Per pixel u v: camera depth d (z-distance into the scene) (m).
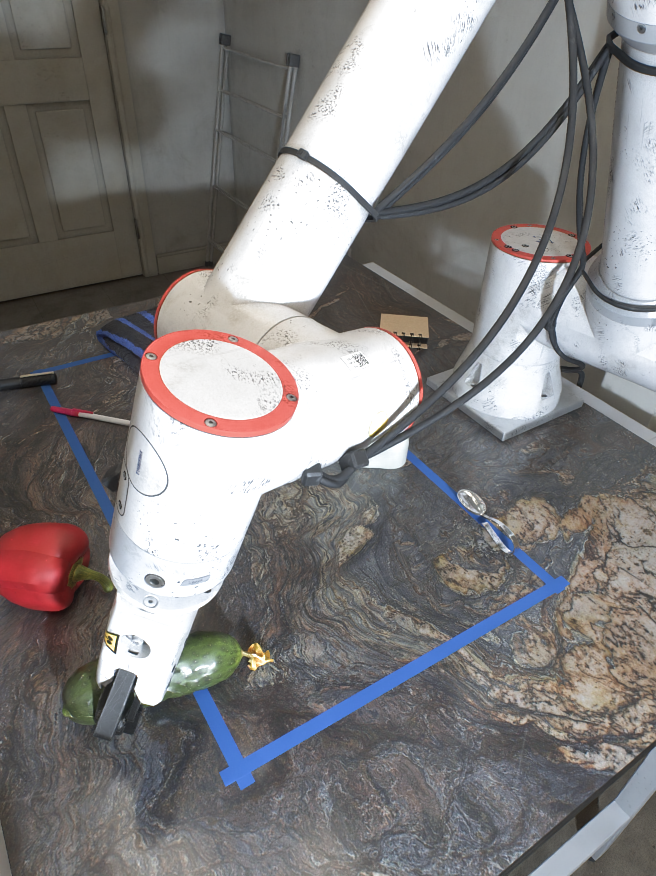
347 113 0.417
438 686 0.538
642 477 0.761
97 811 0.453
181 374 0.302
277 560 0.642
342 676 0.542
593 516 0.706
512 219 1.632
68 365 0.917
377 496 0.721
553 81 1.410
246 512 0.342
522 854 0.442
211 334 0.335
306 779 0.475
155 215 2.945
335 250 0.440
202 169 2.942
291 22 2.225
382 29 0.417
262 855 0.435
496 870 0.432
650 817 1.218
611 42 0.470
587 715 0.522
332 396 0.353
